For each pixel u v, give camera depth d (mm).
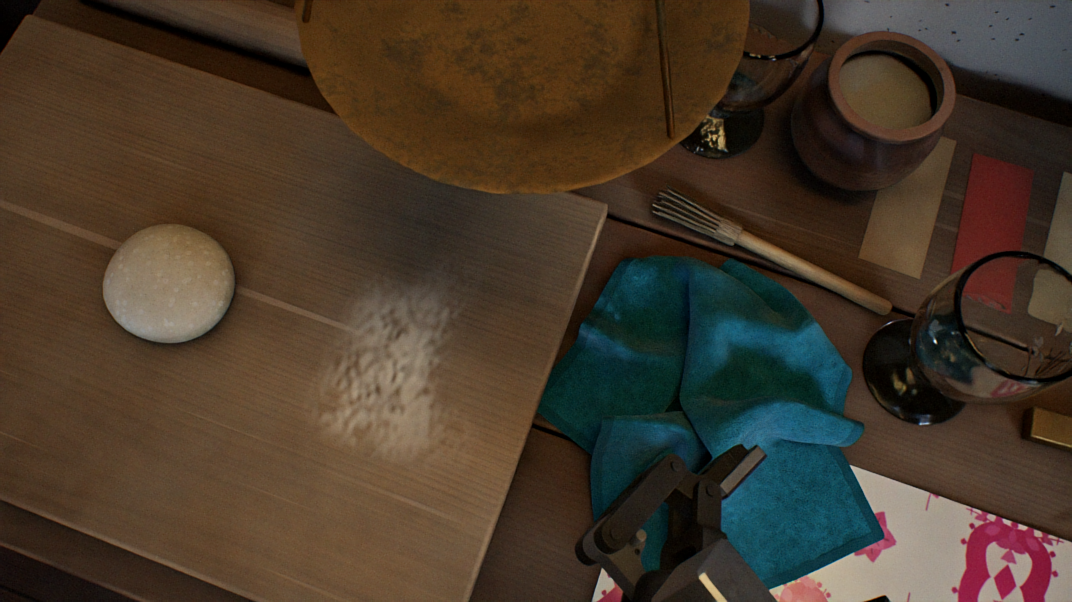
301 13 340
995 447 582
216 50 681
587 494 570
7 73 631
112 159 609
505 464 541
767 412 543
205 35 664
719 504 379
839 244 629
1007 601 548
